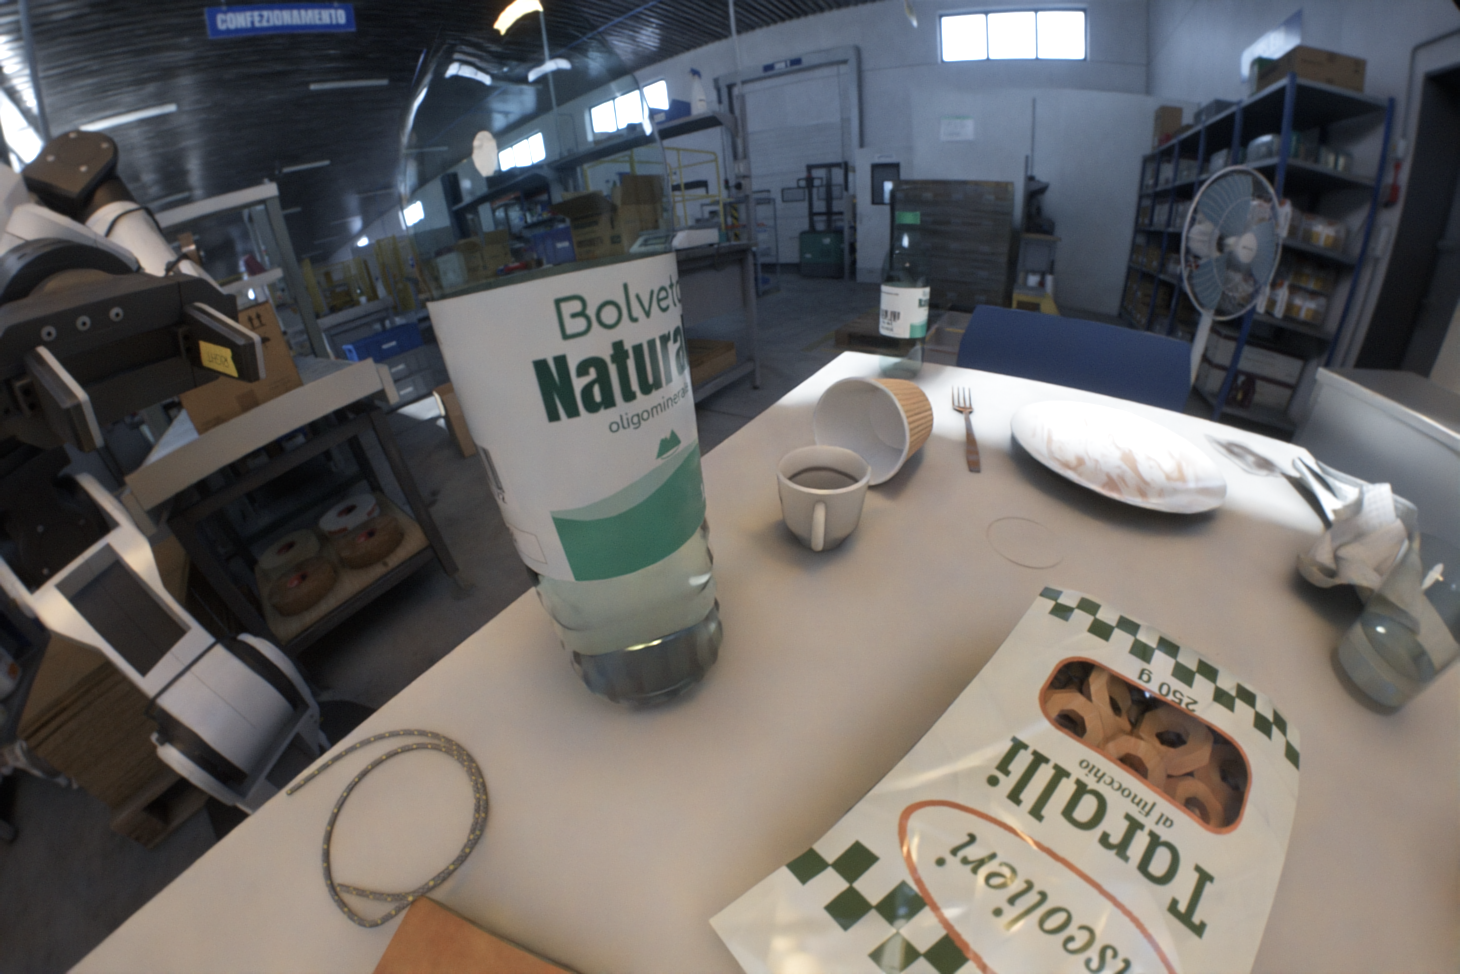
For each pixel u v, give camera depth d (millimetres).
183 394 674
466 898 135
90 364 96
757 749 190
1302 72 764
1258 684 151
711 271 2089
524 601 286
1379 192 744
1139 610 215
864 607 255
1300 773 107
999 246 3581
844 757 181
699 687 222
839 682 215
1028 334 671
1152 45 3508
